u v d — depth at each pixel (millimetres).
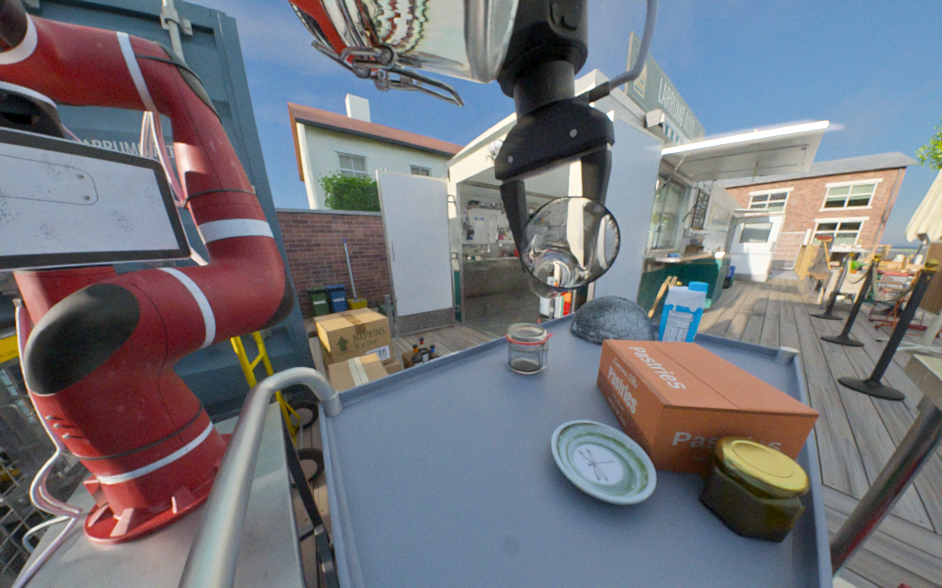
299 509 941
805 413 186
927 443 378
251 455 166
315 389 304
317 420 1465
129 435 292
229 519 121
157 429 317
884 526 764
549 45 170
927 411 375
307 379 293
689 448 215
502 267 3643
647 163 1696
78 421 254
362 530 186
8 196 213
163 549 284
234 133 1121
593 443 255
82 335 229
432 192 2606
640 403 245
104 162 281
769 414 192
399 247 2563
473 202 3536
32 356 214
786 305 3764
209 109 367
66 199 254
